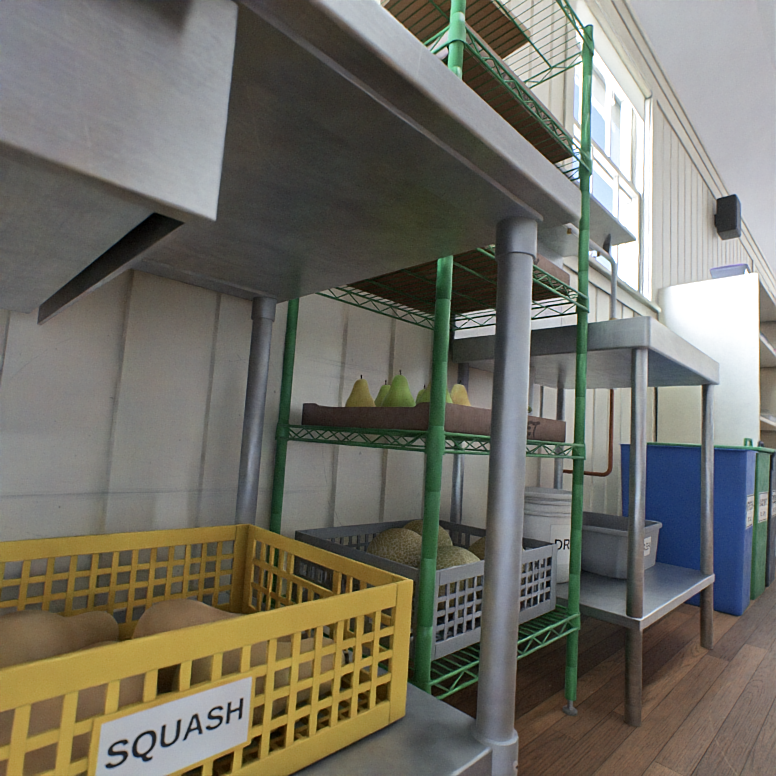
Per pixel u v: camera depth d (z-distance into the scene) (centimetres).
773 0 321.8
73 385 83.5
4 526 76.3
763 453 211.4
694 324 287.9
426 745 51.0
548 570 110.6
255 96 40.4
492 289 114.9
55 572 80.8
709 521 152.1
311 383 118.9
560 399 192.2
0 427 76.2
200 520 98.6
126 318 90.4
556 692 115.6
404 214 60.2
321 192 56.0
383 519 134.7
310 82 37.4
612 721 104.5
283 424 105.5
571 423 217.6
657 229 313.0
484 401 170.1
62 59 23.7
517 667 127.7
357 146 45.4
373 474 132.5
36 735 31.5
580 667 129.9
